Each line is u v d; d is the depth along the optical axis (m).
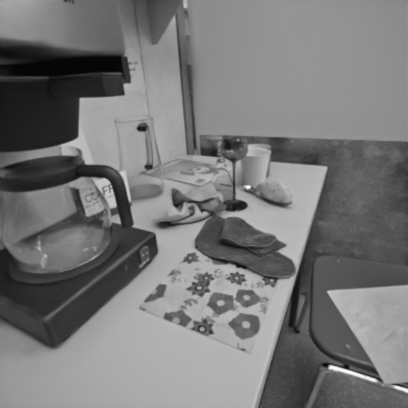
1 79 0.236
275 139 1.099
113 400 0.268
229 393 0.268
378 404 0.913
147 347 0.320
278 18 0.929
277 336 0.340
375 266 0.876
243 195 0.726
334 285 0.806
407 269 0.856
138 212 0.661
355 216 1.099
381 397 0.932
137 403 0.265
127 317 0.363
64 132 0.323
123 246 0.424
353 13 0.849
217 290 0.400
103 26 0.308
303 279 1.320
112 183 0.350
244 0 0.947
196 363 0.298
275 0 0.912
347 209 1.100
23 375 0.298
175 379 0.284
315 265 0.896
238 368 0.291
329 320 0.692
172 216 0.554
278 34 0.948
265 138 1.113
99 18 0.302
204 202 0.619
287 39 0.943
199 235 0.528
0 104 0.268
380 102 0.913
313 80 0.963
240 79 1.058
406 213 1.020
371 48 0.866
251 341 0.319
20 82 0.266
